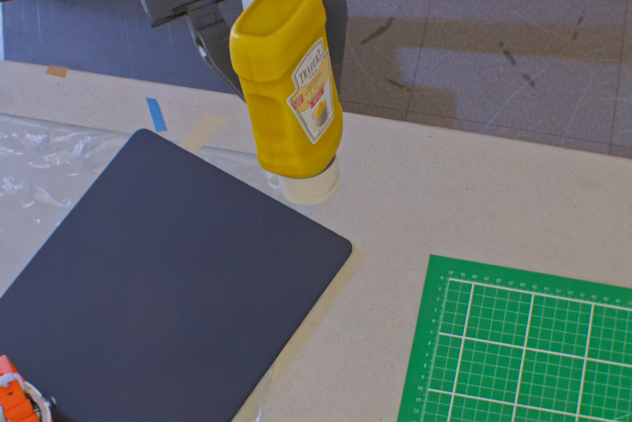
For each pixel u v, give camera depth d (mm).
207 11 951
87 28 1962
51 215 1256
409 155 1272
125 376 1177
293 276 1216
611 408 1147
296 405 1163
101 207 1255
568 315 1188
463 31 2244
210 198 1255
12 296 1216
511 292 1200
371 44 2238
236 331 1193
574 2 2264
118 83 1321
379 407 1160
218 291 1211
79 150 1287
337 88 978
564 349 1174
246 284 1214
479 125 2160
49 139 1294
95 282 1220
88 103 1311
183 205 1252
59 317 1205
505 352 1175
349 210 1248
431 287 1205
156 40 1948
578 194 1247
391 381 1170
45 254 1234
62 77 1326
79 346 1192
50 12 1978
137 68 1927
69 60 1938
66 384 1176
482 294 1200
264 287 1212
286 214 1244
